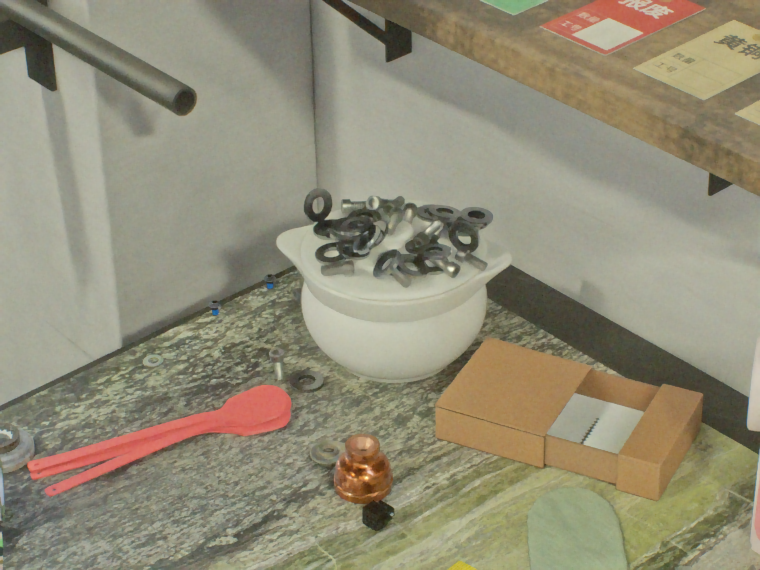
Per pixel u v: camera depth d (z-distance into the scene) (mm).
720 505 1503
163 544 1474
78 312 1958
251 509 1507
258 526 1490
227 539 1478
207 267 1955
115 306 1896
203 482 1534
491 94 1758
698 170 1599
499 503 1508
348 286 1576
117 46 1664
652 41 1346
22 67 1858
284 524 1491
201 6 1818
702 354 1676
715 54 1325
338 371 1653
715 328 1652
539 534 1474
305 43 1925
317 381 1636
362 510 1482
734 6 1389
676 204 1633
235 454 1563
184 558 1461
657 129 1266
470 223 1635
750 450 1558
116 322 1906
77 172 1852
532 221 1781
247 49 1877
